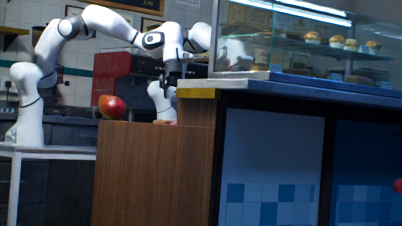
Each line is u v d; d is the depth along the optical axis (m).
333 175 3.008
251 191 2.719
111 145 3.149
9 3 4.702
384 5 6.557
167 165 2.806
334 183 3.013
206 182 2.607
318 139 2.945
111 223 3.101
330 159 2.976
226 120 2.638
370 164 3.155
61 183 4.328
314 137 2.930
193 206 2.657
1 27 4.420
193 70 5.008
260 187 2.747
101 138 3.221
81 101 5.049
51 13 4.889
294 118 2.856
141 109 4.699
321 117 2.953
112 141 3.145
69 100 4.991
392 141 3.246
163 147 2.837
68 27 3.167
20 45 4.757
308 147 2.910
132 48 4.835
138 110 4.707
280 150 2.813
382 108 3.125
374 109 3.140
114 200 3.095
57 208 4.316
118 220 3.058
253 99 2.699
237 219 2.679
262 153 2.754
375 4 6.640
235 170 2.672
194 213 2.649
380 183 3.202
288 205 2.843
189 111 2.720
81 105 5.050
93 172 4.461
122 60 4.753
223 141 2.617
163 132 2.844
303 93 2.638
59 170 4.317
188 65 4.981
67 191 4.354
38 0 4.827
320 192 2.959
